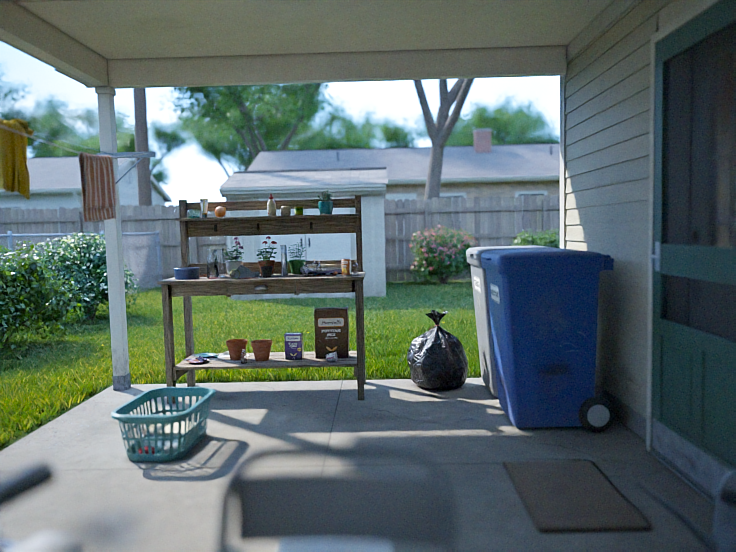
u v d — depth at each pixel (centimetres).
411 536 106.7
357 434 353.8
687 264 272.5
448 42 429.3
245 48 431.6
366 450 106.5
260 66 448.6
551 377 348.7
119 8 349.8
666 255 292.1
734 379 238.9
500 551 222.7
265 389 460.1
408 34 409.4
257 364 430.0
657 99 297.7
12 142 317.7
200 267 470.1
